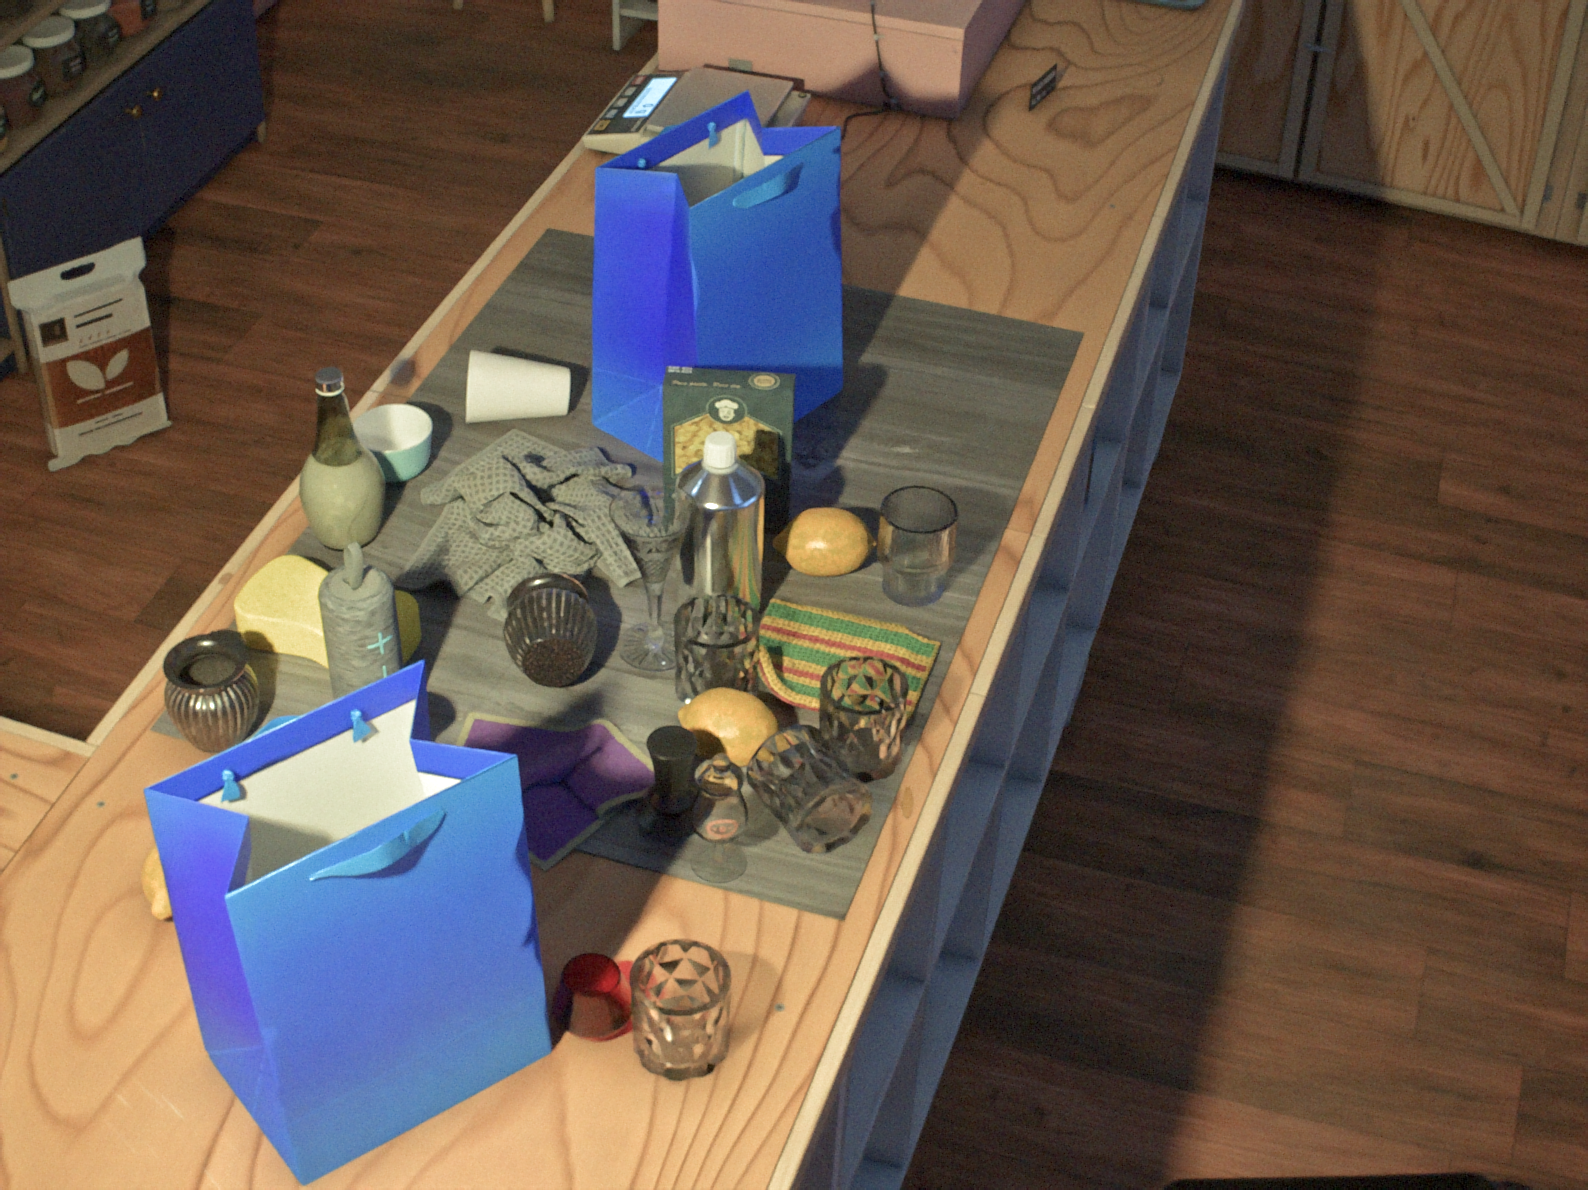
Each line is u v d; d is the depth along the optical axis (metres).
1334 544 3.966
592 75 5.327
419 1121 1.773
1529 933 3.238
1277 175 4.944
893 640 2.234
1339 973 3.180
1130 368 3.141
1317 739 3.568
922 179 2.987
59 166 4.221
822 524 2.284
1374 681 3.680
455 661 2.213
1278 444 4.201
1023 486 2.459
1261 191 4.966
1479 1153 2.920
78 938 1.916
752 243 2.337
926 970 2.422
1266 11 4.685
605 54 5.418
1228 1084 3.021
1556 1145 2.926
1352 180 4.866
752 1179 1.743
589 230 2.865
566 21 5.565
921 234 2.874
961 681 2.209
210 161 4.804
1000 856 3.091
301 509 2.402
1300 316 4.558
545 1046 1.829
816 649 2.221
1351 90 4.734
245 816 1.575
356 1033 1.666
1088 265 2.826
